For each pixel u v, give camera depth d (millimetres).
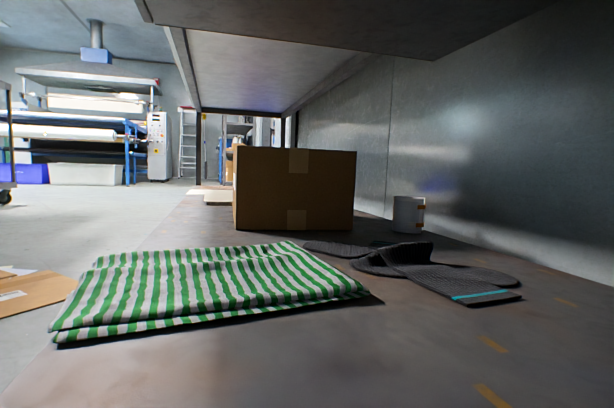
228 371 247
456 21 590
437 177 1010
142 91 6563
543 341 310
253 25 640
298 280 429
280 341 294
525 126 722
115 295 356
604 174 574
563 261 641
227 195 1597
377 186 1383
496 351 289
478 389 236
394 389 233
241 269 456
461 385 240
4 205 2390
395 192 1245
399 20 596
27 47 7520
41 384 222
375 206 1399
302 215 840
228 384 232
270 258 493
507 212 766
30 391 215
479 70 849
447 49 724
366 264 523
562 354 288
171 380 233
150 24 6087
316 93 1783
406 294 421
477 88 855
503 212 777
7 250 1211
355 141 1600
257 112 2649
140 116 8379
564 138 641
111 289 366
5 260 1090
